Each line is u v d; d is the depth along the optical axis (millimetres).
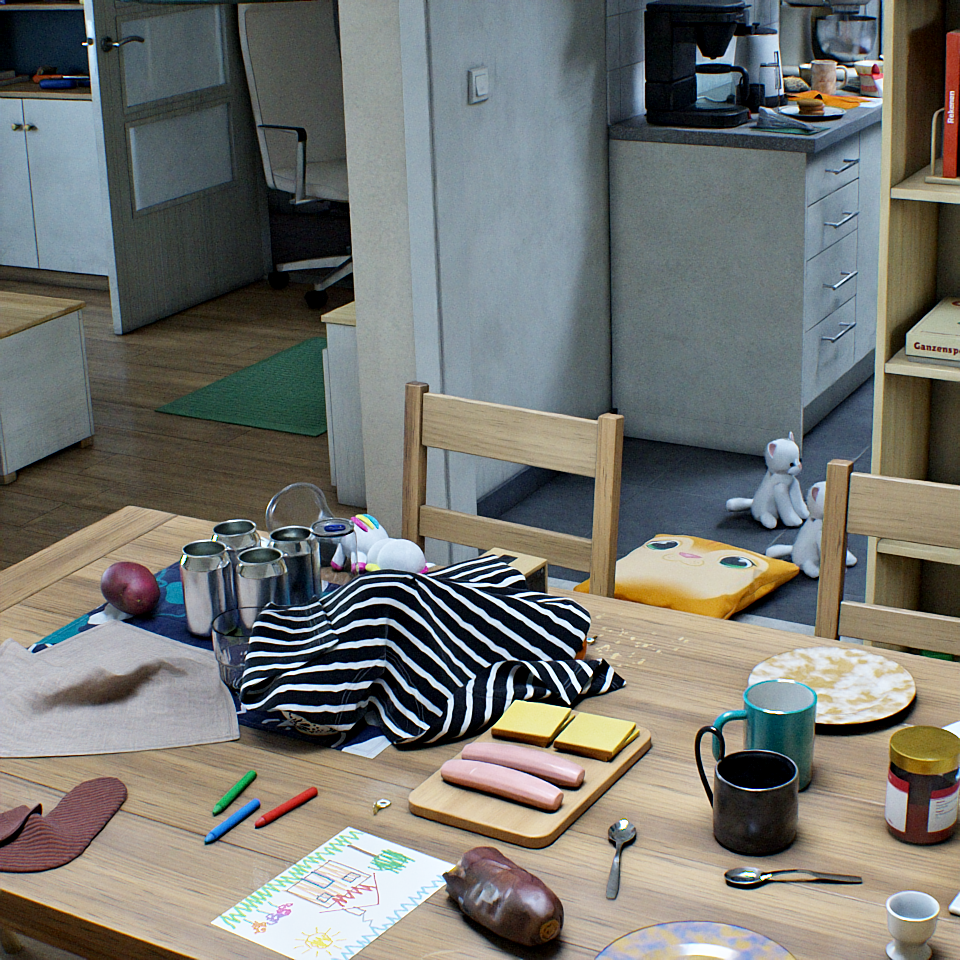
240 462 5163
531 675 2103
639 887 1724
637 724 2037
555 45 4629
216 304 6870
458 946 1643
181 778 1955
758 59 5137
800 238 4784
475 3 4242
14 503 4913
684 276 4992
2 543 4637
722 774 1805
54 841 1812
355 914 1697
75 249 7116
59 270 7197
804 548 4255
